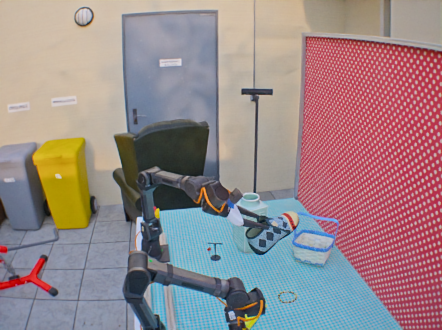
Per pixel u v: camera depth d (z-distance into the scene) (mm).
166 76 3377
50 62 3017
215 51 3395
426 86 914
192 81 3455
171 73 3378
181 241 1670
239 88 3573
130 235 3142
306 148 1918
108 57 3156
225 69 3470
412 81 980
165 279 789
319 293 1291
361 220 1374
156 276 783
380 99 1180
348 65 1378
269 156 3927
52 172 2860
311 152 1855
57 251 2783
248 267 1477
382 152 1200
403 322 1034
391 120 1126
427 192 951
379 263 1231
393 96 1097
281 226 1237
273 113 3754
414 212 1020
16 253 2655
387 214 1182
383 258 1204
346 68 1398
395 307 1098
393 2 2118
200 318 1173
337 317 1148
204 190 1098
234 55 3437
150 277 761
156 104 3456
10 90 2991
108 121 3385
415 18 1922
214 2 3193
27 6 2728
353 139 1407
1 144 3155
